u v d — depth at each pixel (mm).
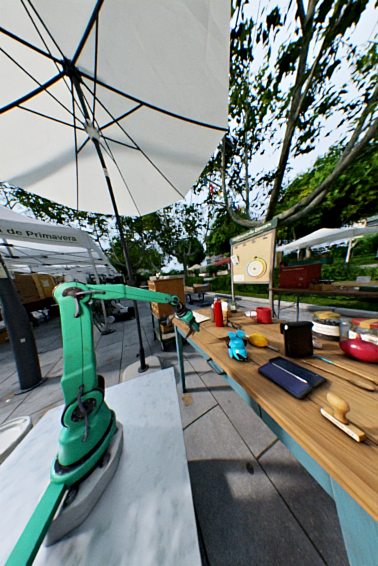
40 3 902
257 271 2489
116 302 3798
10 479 537
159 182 1720
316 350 623
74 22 936
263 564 694
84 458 437
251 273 2598
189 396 1258
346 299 3358
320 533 750
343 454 328
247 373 500
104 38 953
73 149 1423
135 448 516
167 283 1792
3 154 1317
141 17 849
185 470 456
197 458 922
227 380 617
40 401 1538
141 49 936
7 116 1188
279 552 712
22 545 361
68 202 1784
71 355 400
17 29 970
